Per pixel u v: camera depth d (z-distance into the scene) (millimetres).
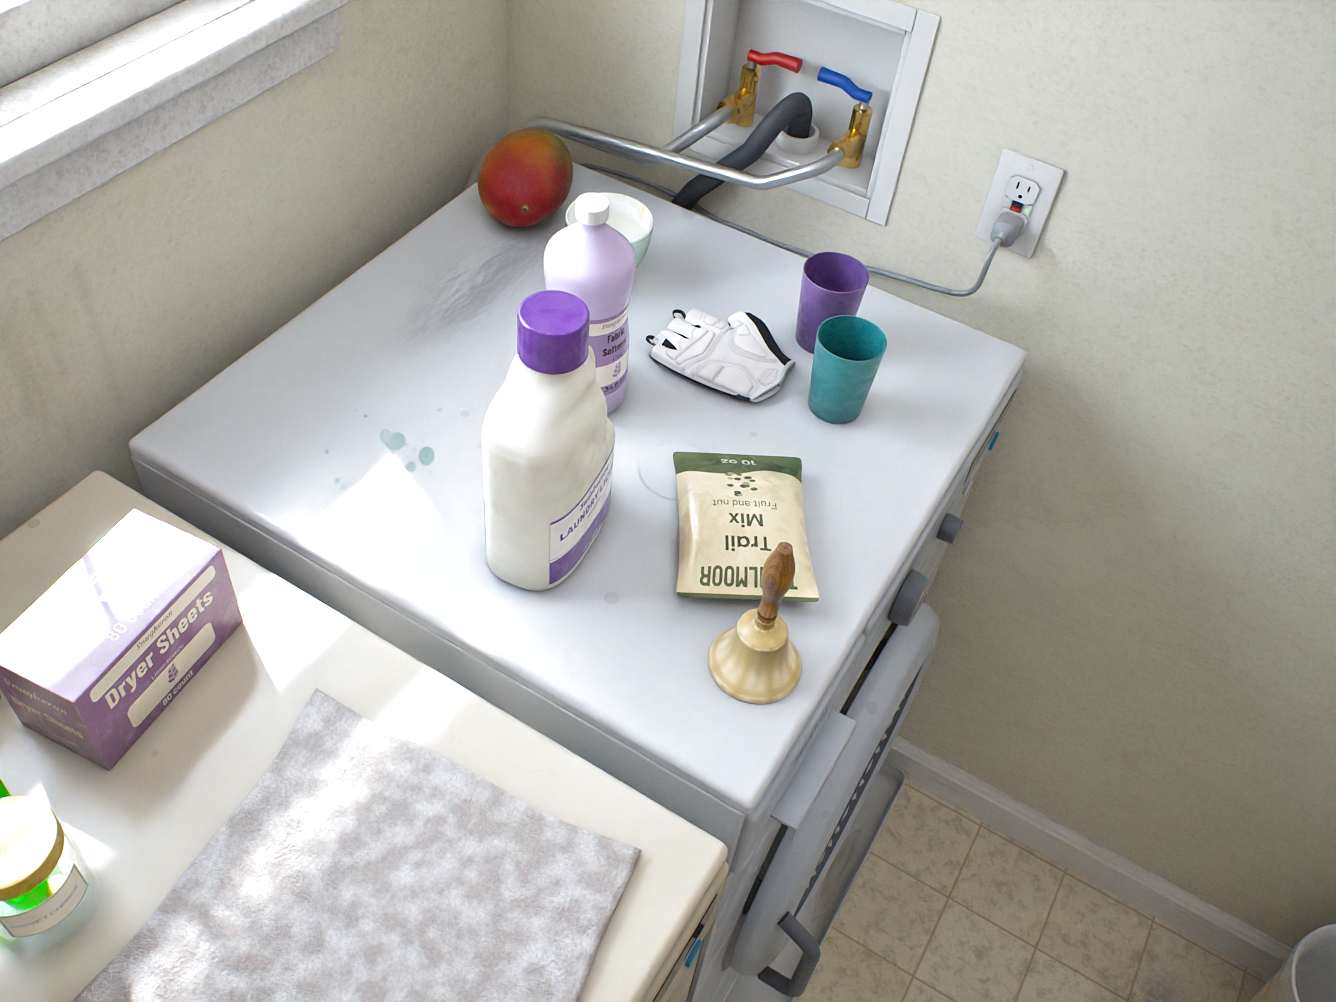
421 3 1364
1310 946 1671
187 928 844
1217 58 1105
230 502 1116
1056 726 1805
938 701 1919
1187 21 1099
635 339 1311
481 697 1084
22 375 1103
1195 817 1765
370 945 848
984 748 1931
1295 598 1431
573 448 954
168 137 1111
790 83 1448
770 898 1277
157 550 950
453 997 828
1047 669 1738
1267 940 1843
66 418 1173
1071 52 1173
